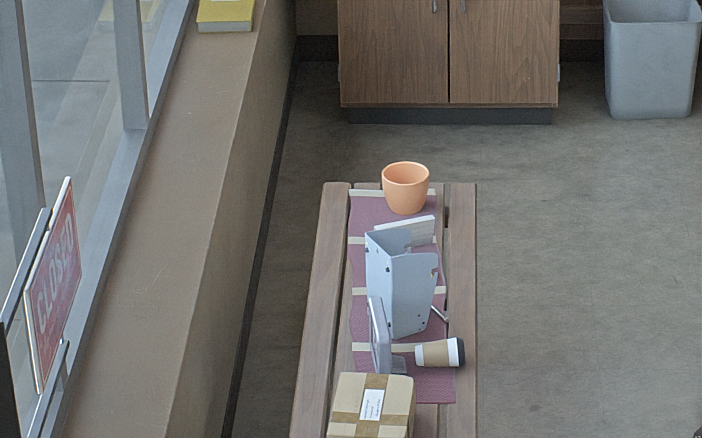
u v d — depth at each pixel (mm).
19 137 3257
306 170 5790
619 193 5651
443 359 4049
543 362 4860
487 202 5608
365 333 4201
